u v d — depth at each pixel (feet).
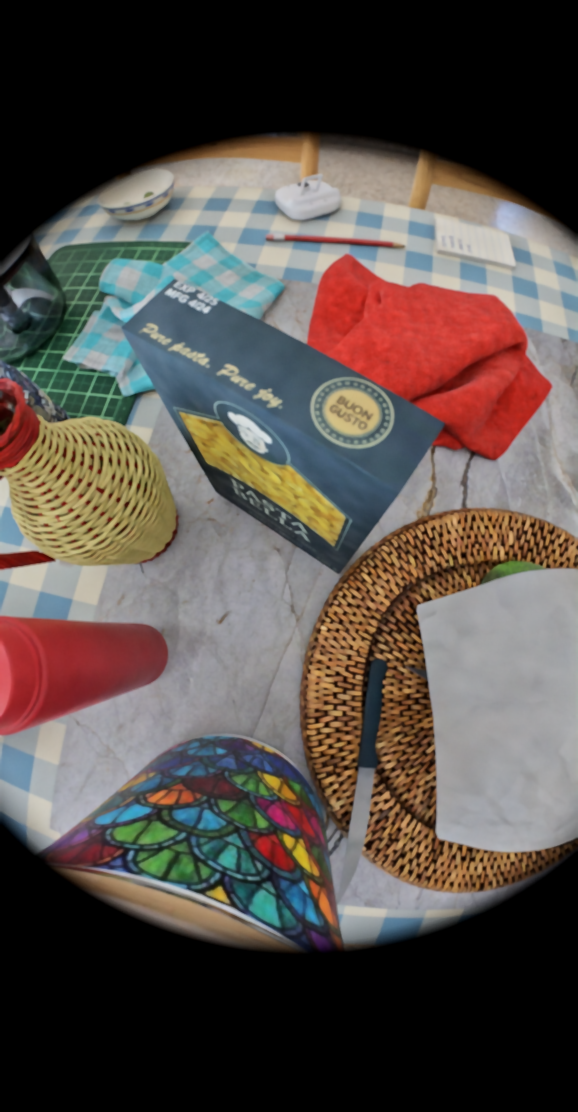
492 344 1.017
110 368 1.106
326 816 0.860
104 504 0.663
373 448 0.419
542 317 1.273
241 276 1.276
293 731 0.911
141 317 0.464
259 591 0.998
